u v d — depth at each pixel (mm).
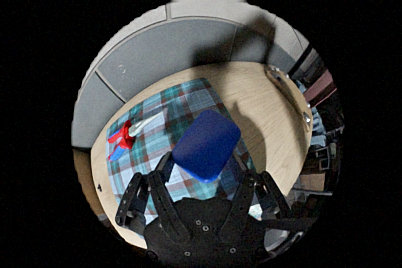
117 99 120
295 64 306
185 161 88
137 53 69
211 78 179
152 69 135
